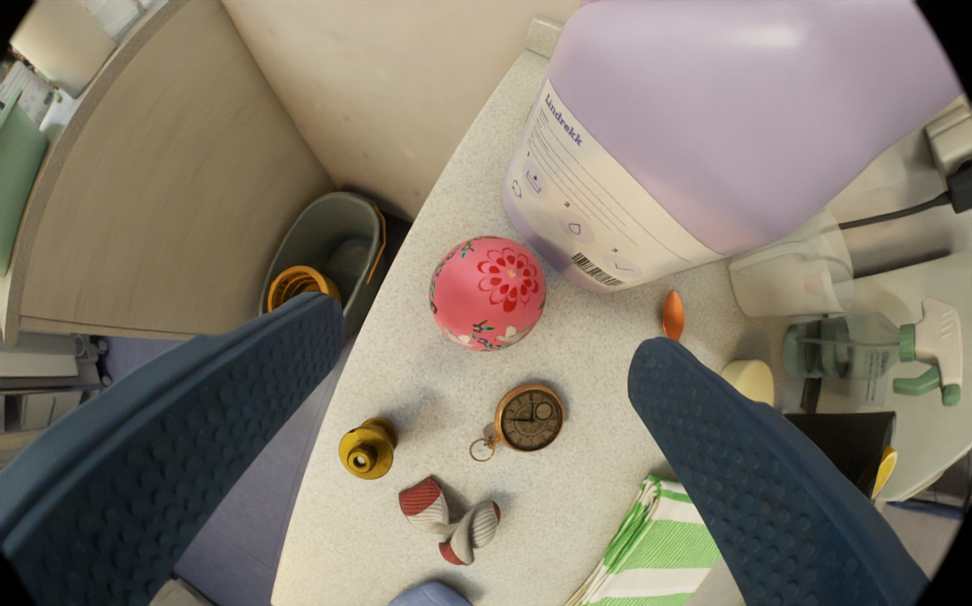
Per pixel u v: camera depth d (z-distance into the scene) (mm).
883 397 99
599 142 88
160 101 211
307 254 836
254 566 761
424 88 350
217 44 242
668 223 92
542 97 100
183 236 392
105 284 234
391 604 142
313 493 164
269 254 708
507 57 257
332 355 85
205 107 304
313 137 599
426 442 176
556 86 88
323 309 76
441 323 140
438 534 168
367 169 682
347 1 214
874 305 139
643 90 61
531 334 191
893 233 100
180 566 666
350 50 302
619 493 182
